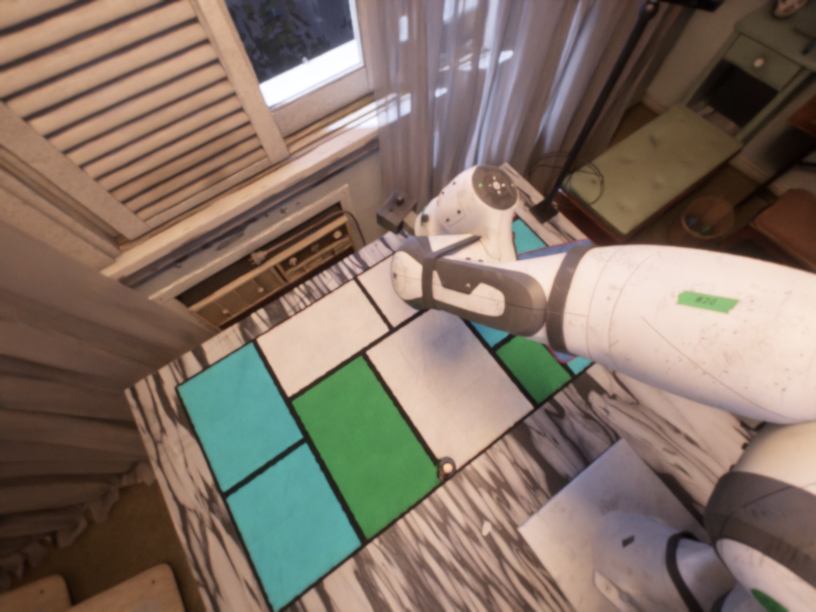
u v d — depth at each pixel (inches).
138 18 25.31
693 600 18.57
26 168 28.81
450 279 15.11
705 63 76.58
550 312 11.67
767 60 56.83
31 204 29.09
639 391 32.01
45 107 25.70
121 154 31.00
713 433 30.50
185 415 32.27
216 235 41.84
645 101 90.18
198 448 31.19
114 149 30.29
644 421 31.02
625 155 61.36
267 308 36.16
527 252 37.49
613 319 10.42
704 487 28.96
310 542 28.22
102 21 24.15
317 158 41.67
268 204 43.02
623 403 31.65
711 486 28.97
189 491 29.90
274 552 28.03
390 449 30.68
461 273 14.54
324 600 26.79
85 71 25.70
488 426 31.19
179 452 31.11
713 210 73.72
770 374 7.61
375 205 57.55
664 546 21.43
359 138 42.76
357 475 29.97
